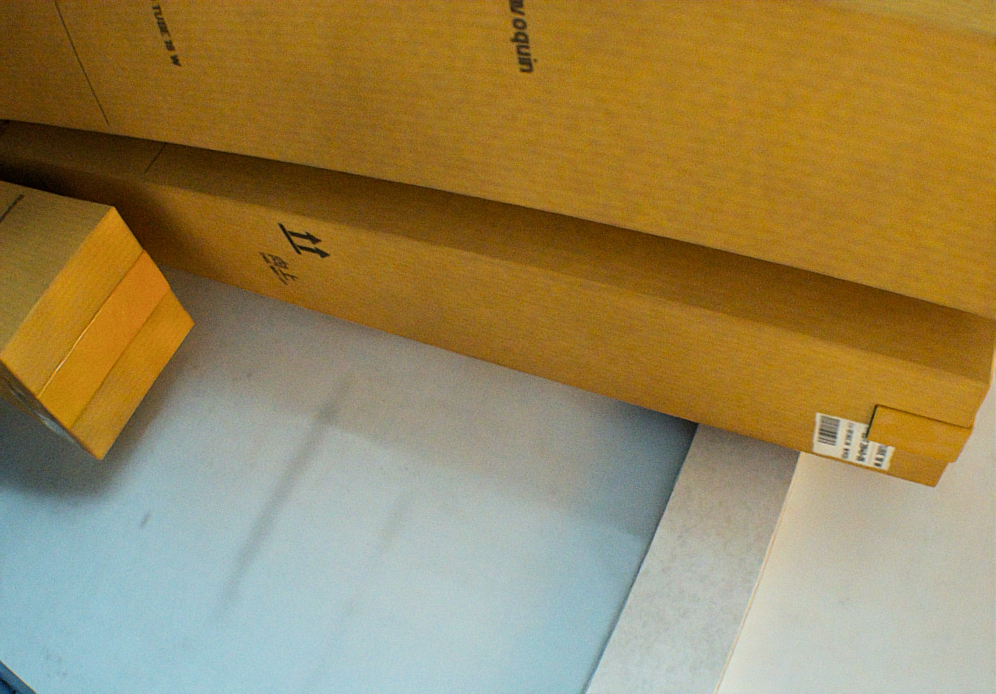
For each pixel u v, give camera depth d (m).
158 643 0.621
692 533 0.568
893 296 0.437
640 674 0.519
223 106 0.515
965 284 0.358
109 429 0.653
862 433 0.496
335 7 0.414
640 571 0.561
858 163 0.344
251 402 0.741
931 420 0.446
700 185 0.396
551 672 0.556
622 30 0.353
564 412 0.673
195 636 0.620
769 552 0.555
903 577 0.536
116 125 0.589
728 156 0.376
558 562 0.603
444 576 0.614
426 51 0.411
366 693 0.571
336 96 0.463
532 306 0.537
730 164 0.378
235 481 0.697
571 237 0.507
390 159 0.483
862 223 0.365
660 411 0.595
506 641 0.576
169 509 0.694
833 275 0.394
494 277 0.527
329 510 0.664
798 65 0.325
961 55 0.283
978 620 0.503
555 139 0.416
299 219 0.573
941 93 0.300
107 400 0.645
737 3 0.317
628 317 0.499
